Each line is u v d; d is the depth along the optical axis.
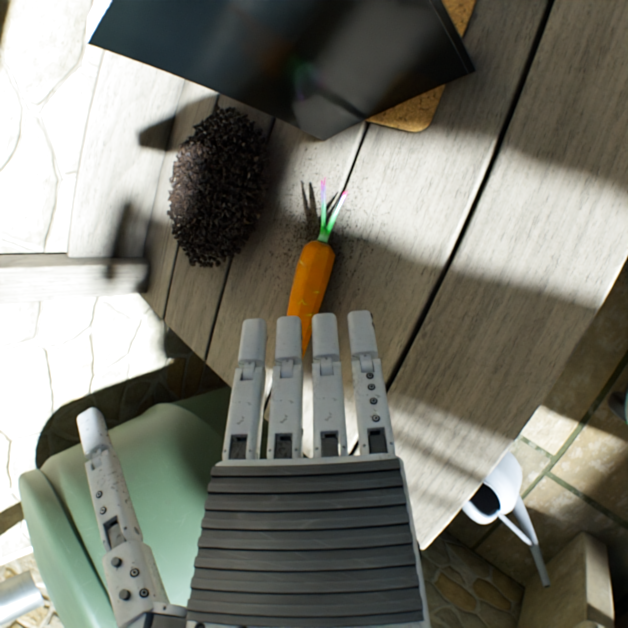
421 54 0.194
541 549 0.926
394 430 0.293
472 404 0.250
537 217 0.209
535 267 0.214
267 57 0.181
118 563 0.107
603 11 0.157
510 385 0.232
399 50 0.188
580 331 0.200
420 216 0.261
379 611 0.084
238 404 0.163
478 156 0.227
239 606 0.088
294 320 0.196
